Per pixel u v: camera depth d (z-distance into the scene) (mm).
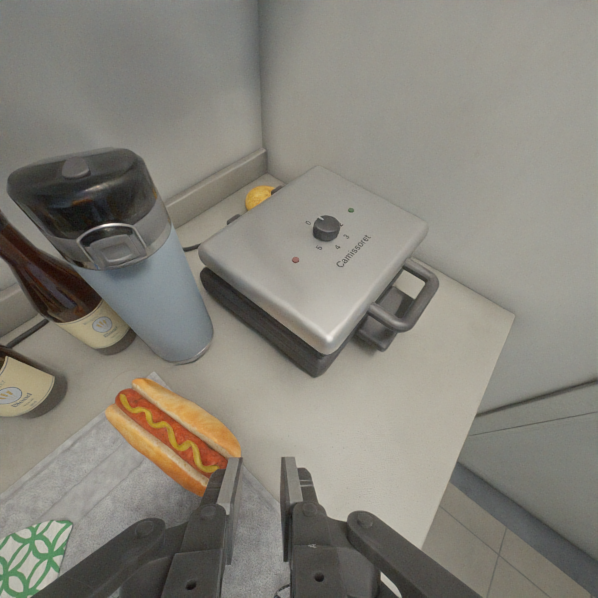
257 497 289
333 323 279
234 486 112
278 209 363
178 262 236
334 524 98
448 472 320
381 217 371
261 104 496
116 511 275
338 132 439
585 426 611
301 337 289
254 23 403
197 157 457
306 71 408
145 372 353
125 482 288
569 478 769
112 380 345
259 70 455
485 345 413
